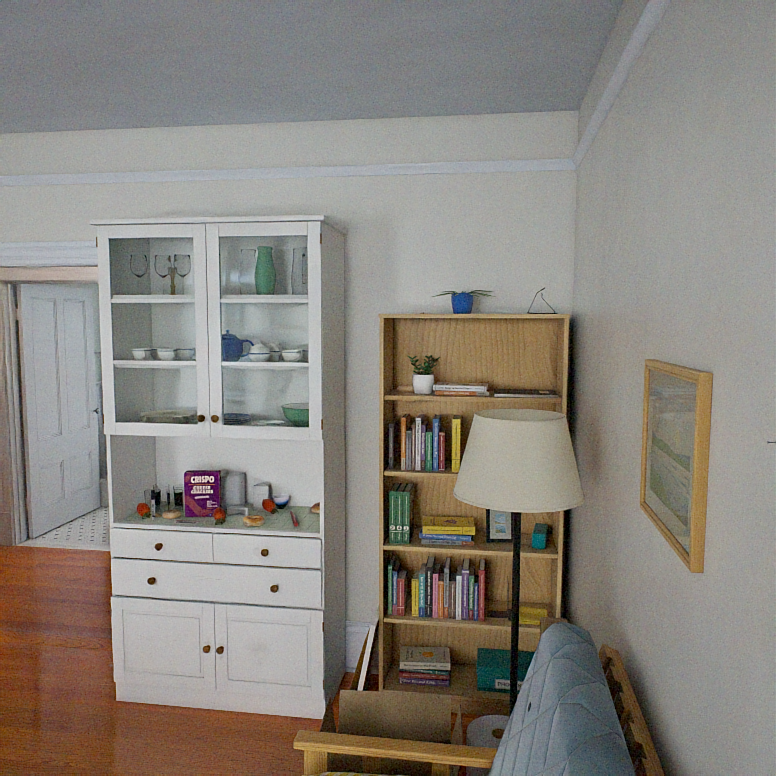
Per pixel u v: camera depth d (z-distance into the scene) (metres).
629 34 1.938
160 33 2.290
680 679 1.307
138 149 3.441
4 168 3.558
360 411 3.405
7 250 3.583
